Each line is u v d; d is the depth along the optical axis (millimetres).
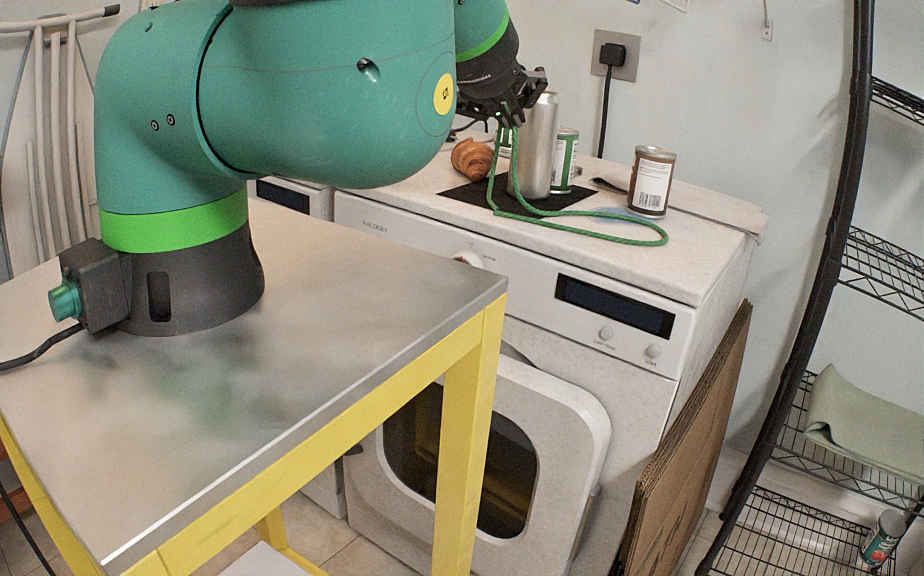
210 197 391
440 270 549
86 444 283
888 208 975
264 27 247
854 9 816
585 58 1294
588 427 743
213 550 292
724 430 1287
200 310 409
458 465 622
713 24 1084
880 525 1015
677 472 800
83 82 988
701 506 1348
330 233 611
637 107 1266
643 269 682
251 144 303
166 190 364
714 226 878
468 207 828
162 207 368
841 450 912
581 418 745
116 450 286
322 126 279
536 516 854
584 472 771
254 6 241
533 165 841
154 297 403
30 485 477
